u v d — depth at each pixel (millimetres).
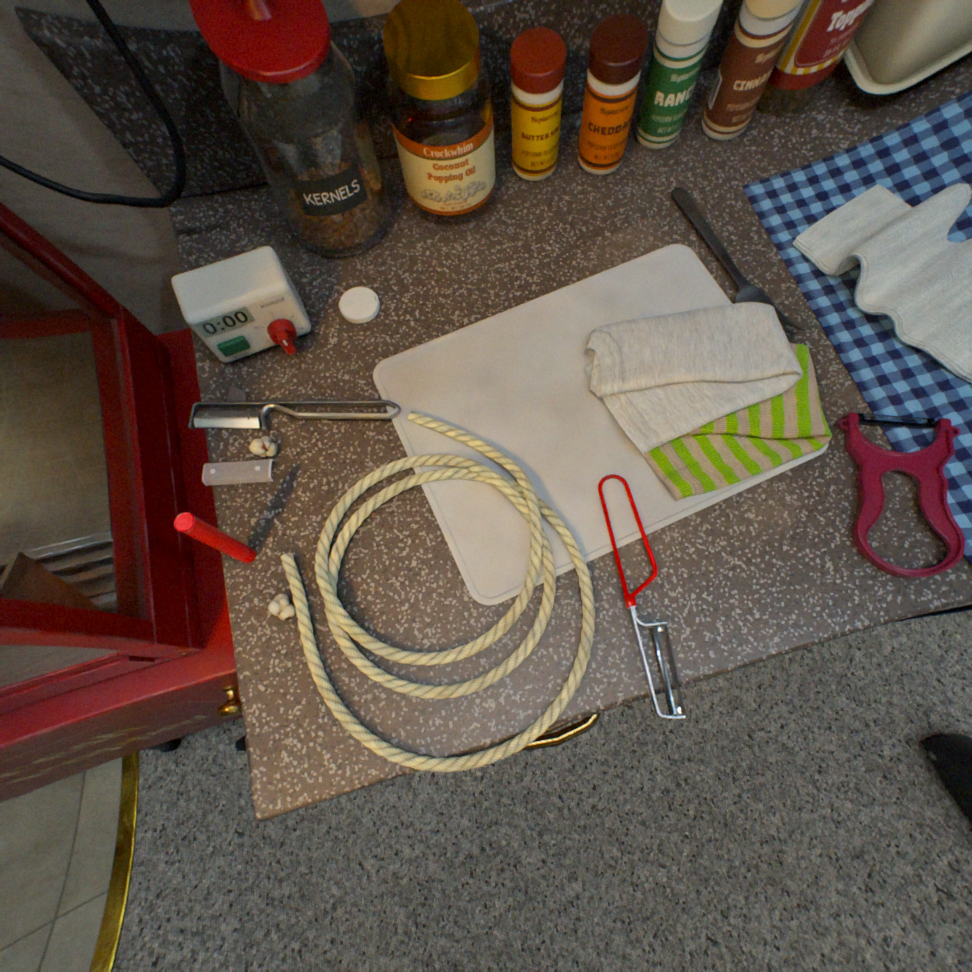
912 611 432
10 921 1185
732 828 1186
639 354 474
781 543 451
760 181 575
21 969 1164
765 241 551
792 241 549
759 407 469
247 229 569
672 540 454
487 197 555
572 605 438
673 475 462
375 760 404
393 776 401
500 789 1218
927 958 1135
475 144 494
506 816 1200
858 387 495
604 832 1187
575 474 472
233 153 553
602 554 448
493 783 1222
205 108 521
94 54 492
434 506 465
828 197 565
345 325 529
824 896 1152
